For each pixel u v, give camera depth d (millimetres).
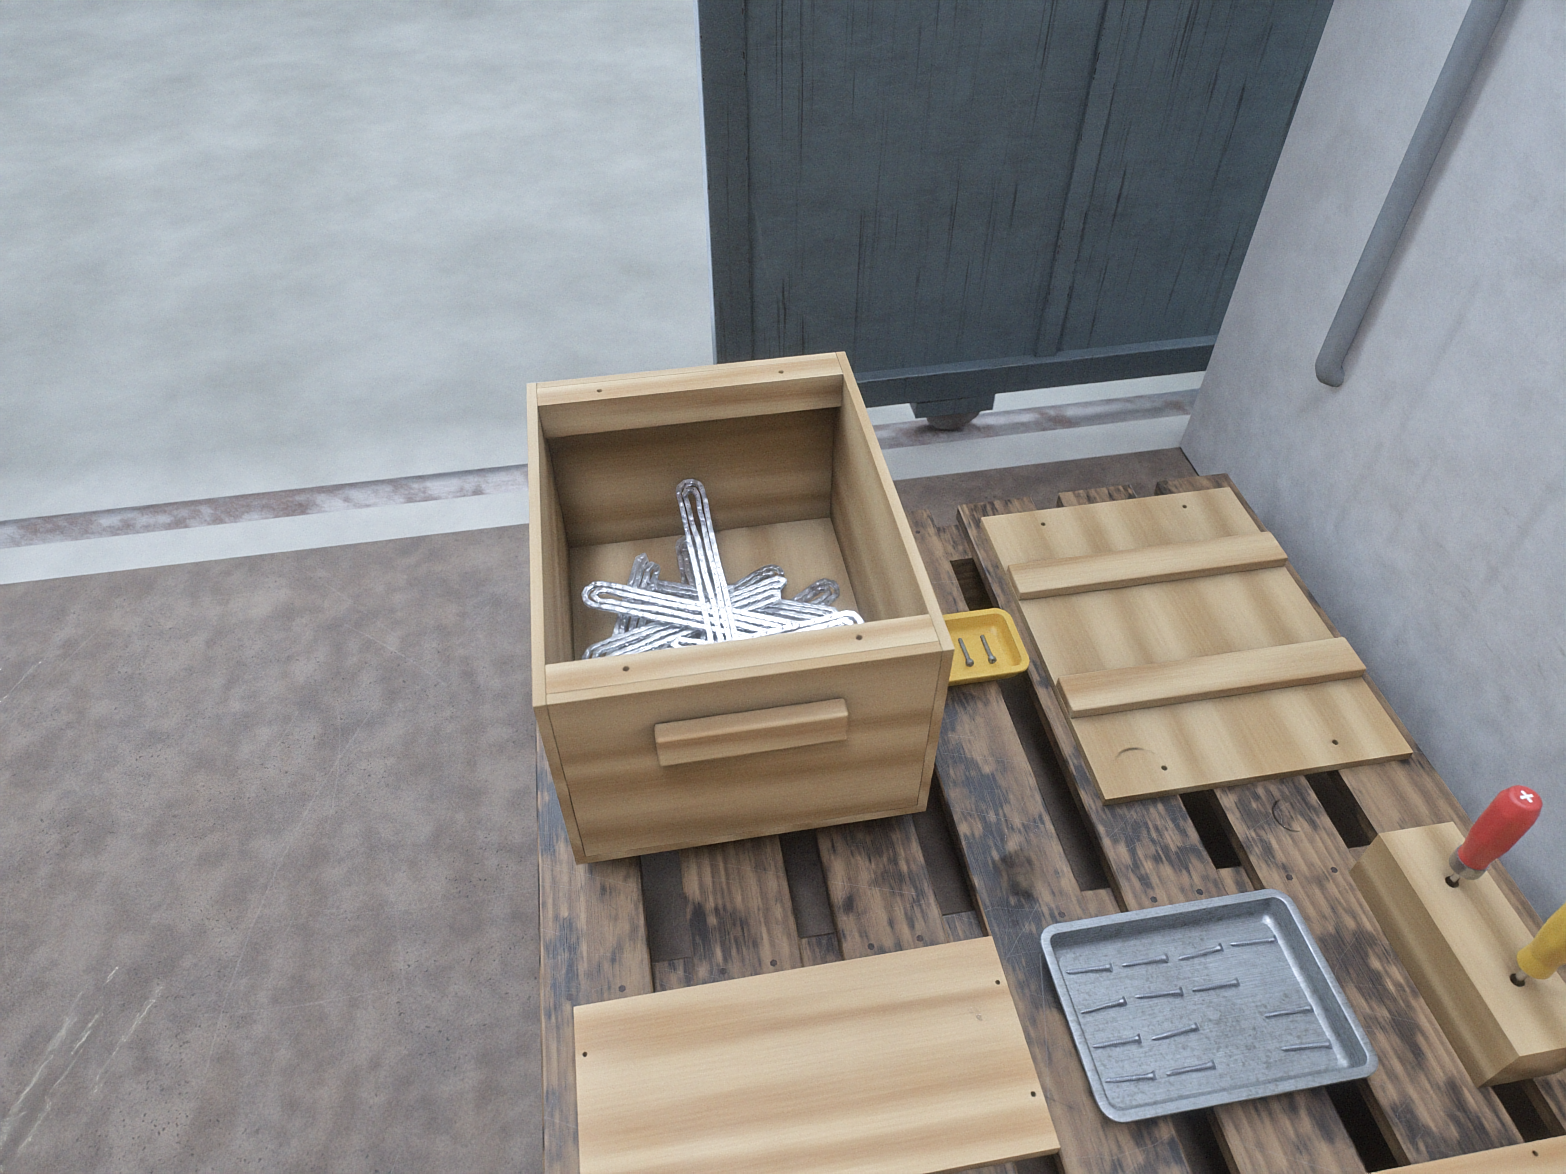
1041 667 1166
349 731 1268
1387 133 1119
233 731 1269
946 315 1500
